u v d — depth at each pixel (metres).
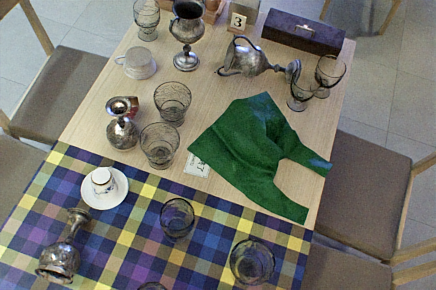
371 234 1.455
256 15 1.456
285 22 1.438
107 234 1.079
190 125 1.268
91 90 1.295
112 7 2.473
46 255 0.954
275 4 2.624
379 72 2.429
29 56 2.236
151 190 1.150
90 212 1.103
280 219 1.146
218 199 1.157
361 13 2.662
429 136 2.238
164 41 1.422
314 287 1.346
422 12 2.725
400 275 1.377
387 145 2.183
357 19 2.631
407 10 2.720
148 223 1.104
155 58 1.382
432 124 2.280
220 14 1.464
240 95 1.342
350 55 1.476
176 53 1.402
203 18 1.469
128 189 1.145
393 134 2.221
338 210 1.487
